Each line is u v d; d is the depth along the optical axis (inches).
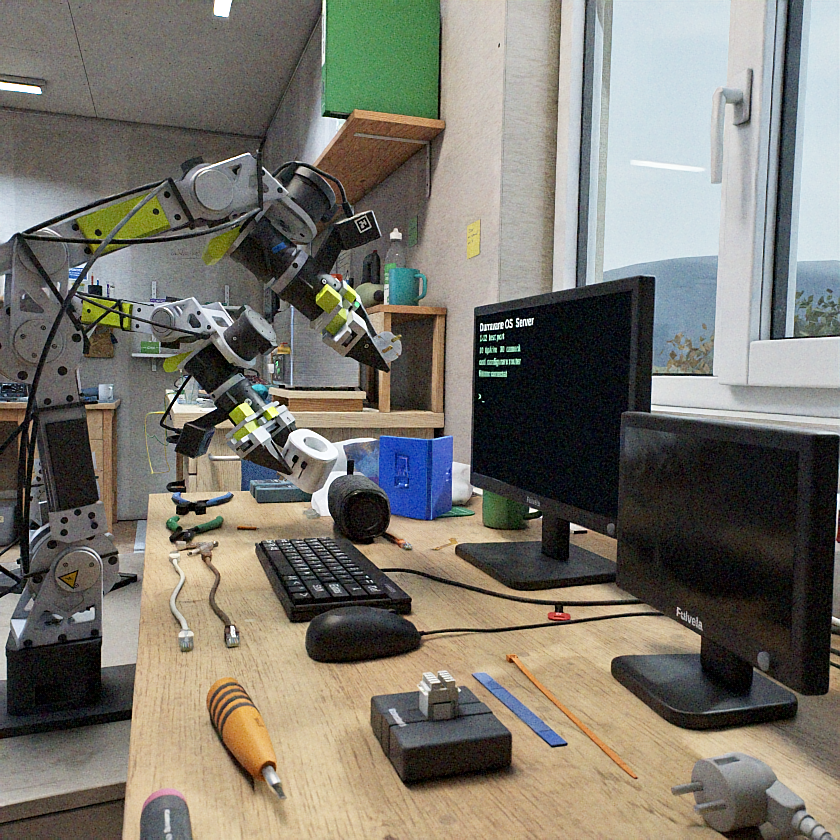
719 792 16.89
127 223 31.14
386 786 18.53
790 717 22.82
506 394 42.78
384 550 42.97
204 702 23.00
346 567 35.81
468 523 51.22
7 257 29.15
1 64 162.01
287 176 35.76
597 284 34.02
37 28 144.38
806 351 39.22
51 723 29.79
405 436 76.33
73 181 193.75
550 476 37.98
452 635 29.23
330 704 22.99
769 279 43.20
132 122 197.08
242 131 202.51
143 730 21.18
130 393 200.79
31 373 29.80
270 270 34.77
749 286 42.98
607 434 33.16
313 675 25.15
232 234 34.42
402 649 27.22
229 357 44.27
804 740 21.40
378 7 75.11
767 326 43.36
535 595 34.76
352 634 26.38
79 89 175.09
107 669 34.89
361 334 34.30
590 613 32.29
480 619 31.20
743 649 21.55
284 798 16.96
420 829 16.83
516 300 41.68
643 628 30.52
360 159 87.98
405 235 89.06
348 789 18.37
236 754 19.02
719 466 22.62
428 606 32.80
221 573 37.51
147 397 202.12
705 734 21.59
